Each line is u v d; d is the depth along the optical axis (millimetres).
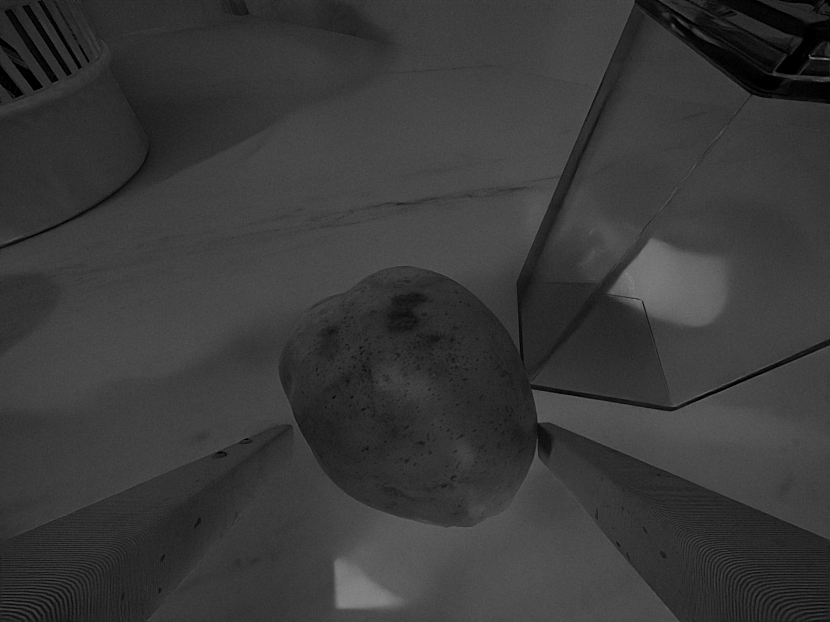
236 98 322
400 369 70
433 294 83
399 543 106
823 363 155
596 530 111
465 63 415
